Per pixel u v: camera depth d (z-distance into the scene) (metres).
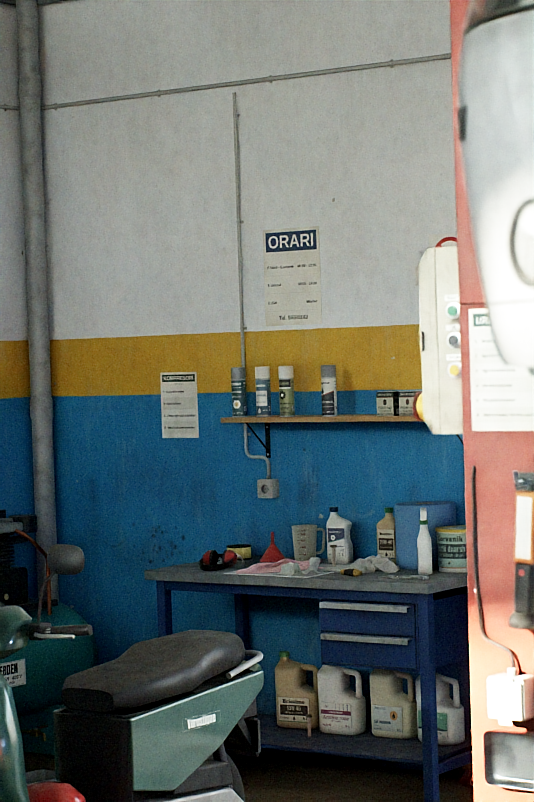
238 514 9.246
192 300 9.349
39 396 9.752
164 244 9.431
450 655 8.184
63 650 9.234
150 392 9.516
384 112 8.704
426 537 8.225
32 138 9.720
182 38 9.320
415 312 8.655
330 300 8.905
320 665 9.016
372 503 8.821
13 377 9.774
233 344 9.223
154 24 9.412
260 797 8.328
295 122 8.974
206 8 9.234
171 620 8.761
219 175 9.230
